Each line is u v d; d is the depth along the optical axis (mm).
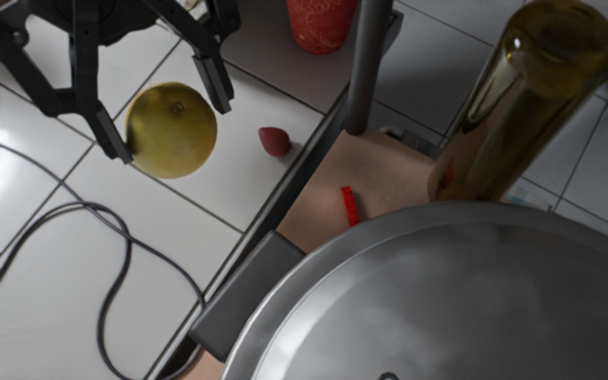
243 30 517
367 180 460
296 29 481
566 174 1343
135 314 425
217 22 338
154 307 426
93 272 437
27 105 493
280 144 450
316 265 267
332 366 232
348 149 470
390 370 226
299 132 477
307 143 475
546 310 235
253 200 456
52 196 462
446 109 1415
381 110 1418
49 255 443
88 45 302
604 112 1401
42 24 525
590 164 1351
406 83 1445
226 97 354
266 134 450
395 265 250
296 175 470
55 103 311
